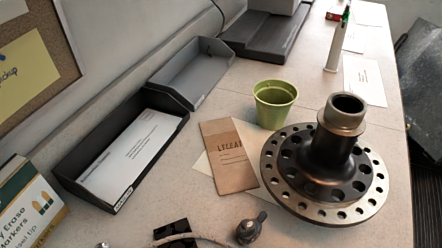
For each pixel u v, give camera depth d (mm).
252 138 552
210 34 898
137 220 426
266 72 742
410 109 1418
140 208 443
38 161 414
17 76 354
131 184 473
